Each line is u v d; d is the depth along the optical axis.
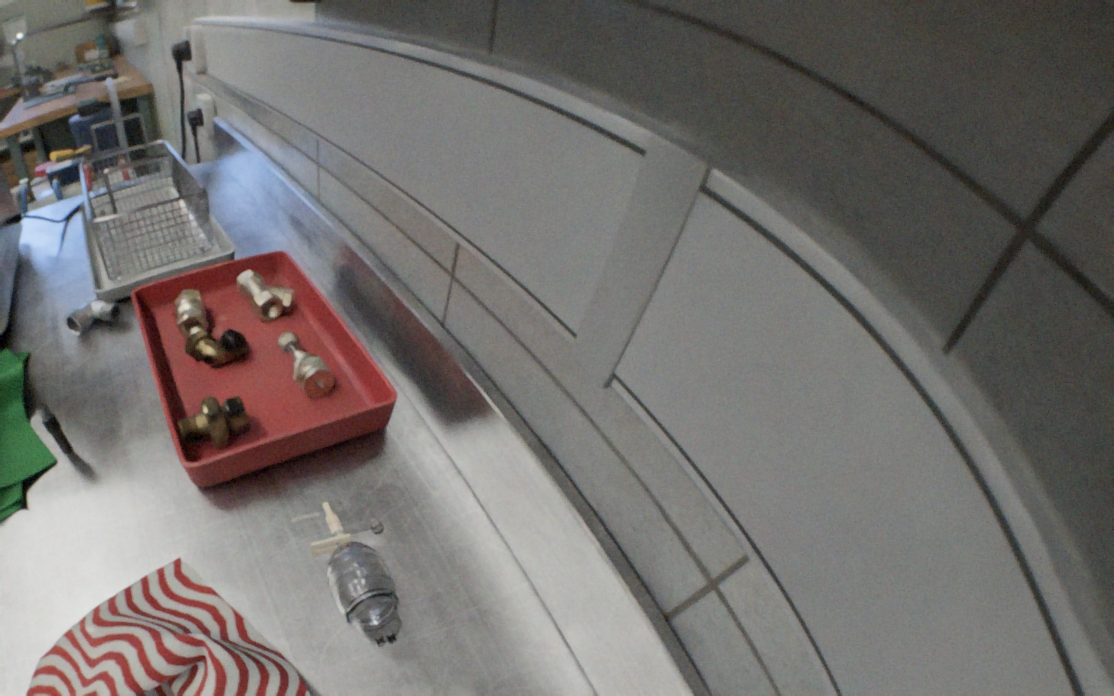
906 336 0.064
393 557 0.336
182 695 0.264
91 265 0.517
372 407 0.361
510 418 0.293
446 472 0.373
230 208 0.625
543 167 0.162
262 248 0.555
